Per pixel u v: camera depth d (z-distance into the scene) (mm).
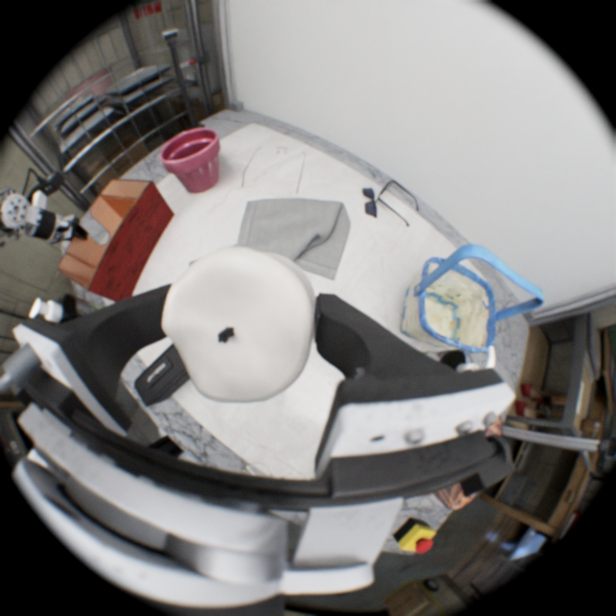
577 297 263
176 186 425
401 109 323
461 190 394
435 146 351
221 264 68
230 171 453
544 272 335
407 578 577
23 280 494
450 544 713
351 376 72
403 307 386
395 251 437
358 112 393
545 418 505
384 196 483
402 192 503
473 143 279
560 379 846
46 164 182
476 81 162
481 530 737
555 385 923
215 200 422
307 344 79
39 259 589
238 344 82
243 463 281
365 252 425
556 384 908
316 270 395
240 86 467
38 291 646
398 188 506
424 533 213
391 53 209
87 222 369
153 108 727
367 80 299
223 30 233
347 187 475
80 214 779
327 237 401
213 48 507
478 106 204
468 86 182
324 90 378
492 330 280
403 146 407
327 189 464
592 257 180
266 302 72
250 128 520
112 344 58
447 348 325
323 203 418
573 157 113
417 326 297
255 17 198
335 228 428
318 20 185
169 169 313
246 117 546
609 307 316
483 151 275
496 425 253
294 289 69
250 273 69
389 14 122
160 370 243
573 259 235
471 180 352
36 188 112
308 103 440
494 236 410
